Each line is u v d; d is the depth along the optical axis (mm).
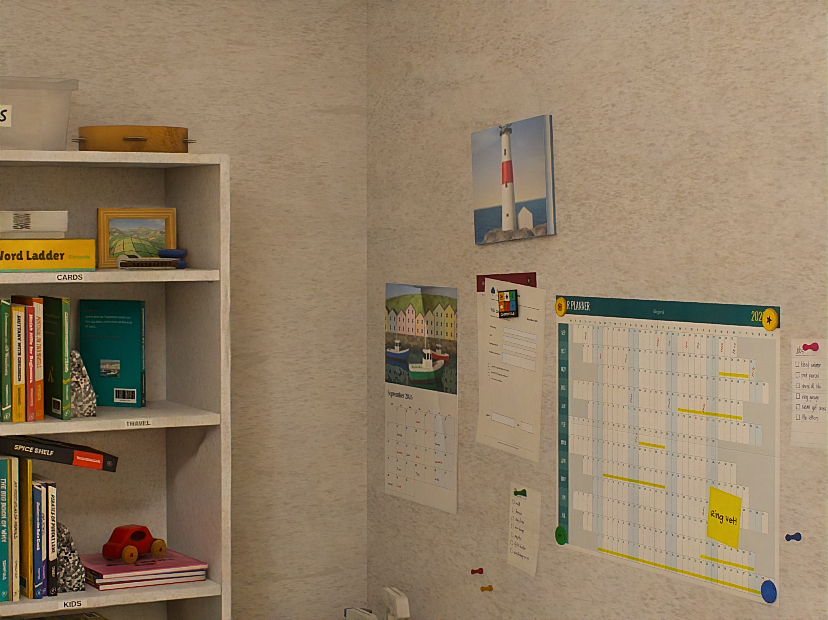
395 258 3605
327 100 3667
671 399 2781
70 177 3407
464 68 3340
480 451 3315
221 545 3263
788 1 2515
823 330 2464
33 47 3392
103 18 3450
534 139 3089
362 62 3698
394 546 3634
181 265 3305
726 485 2663
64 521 3429
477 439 3308
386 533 3665
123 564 3296
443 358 3429
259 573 3642
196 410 3318
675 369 2770
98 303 3376
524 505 3179
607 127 2923
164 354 3505
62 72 3419
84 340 3390
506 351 3223
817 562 2485
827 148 2449
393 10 3591
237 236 3591
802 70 2492
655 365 2817
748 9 2595
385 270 3645
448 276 3410
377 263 3677
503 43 3212
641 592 2864
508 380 3218
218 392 3260
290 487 3665
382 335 3663
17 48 3378
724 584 2671
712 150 2677
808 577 2502
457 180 3372
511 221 3164
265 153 3611
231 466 3605
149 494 3503
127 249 3368
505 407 3230
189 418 3228
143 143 3210
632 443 2877
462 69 3346
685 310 2744
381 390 3672
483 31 3274
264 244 3618
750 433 2610
